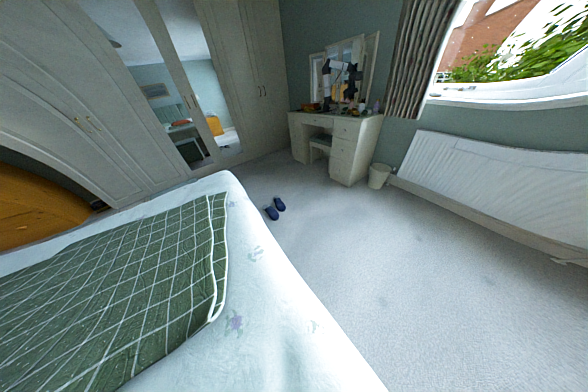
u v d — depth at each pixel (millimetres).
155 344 166
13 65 749
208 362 159
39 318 201
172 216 400
